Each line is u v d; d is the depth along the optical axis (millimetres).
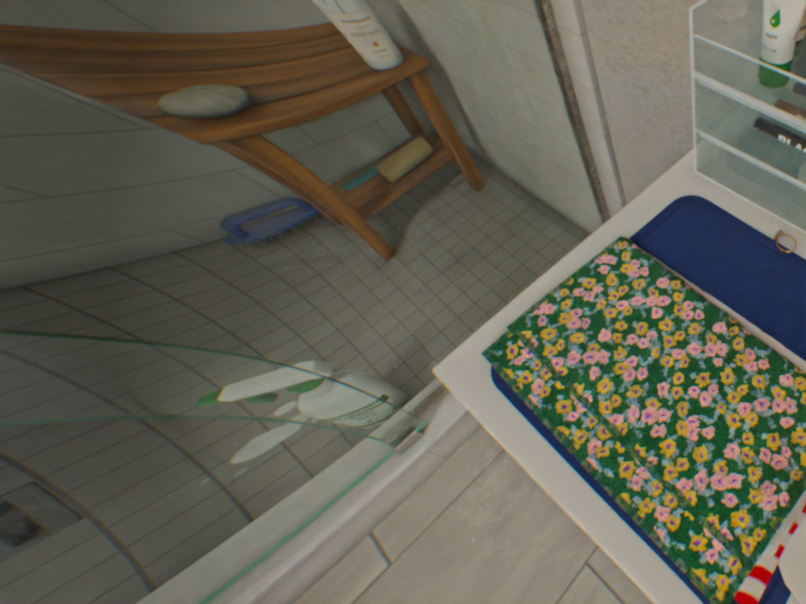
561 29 720
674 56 622
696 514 263
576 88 811
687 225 409
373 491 842
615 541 264
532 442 297
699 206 423
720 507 264
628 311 343
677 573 252
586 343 327
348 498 840
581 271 365
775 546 255
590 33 706
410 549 885
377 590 861
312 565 846
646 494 273
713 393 306
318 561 850
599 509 274
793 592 245
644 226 407
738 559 248
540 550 876
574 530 897
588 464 282
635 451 283
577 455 286
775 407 300
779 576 252
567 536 891
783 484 270
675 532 260
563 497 278
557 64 767
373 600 855
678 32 588
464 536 891
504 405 312
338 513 829
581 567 862
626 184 975
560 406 304
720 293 365
